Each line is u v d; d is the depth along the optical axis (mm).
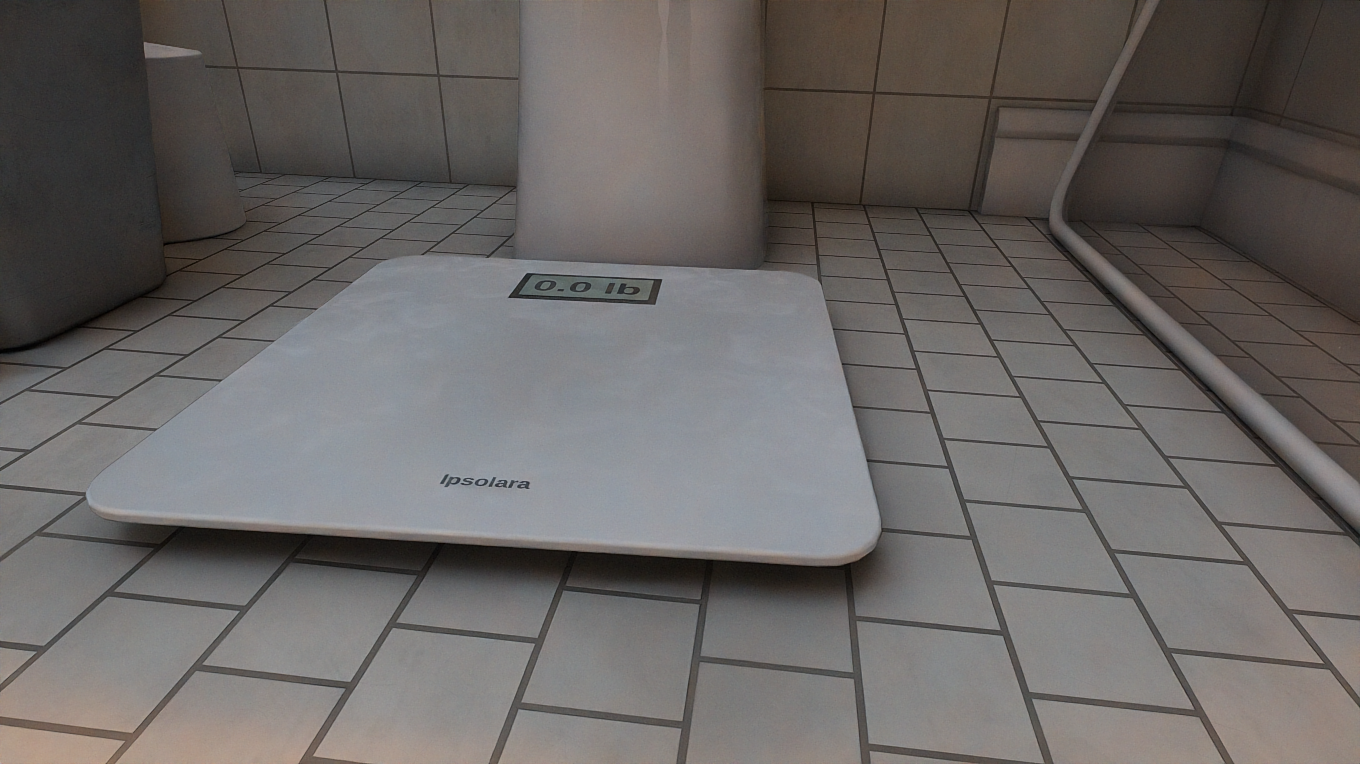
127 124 481
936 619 271
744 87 542
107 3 451
